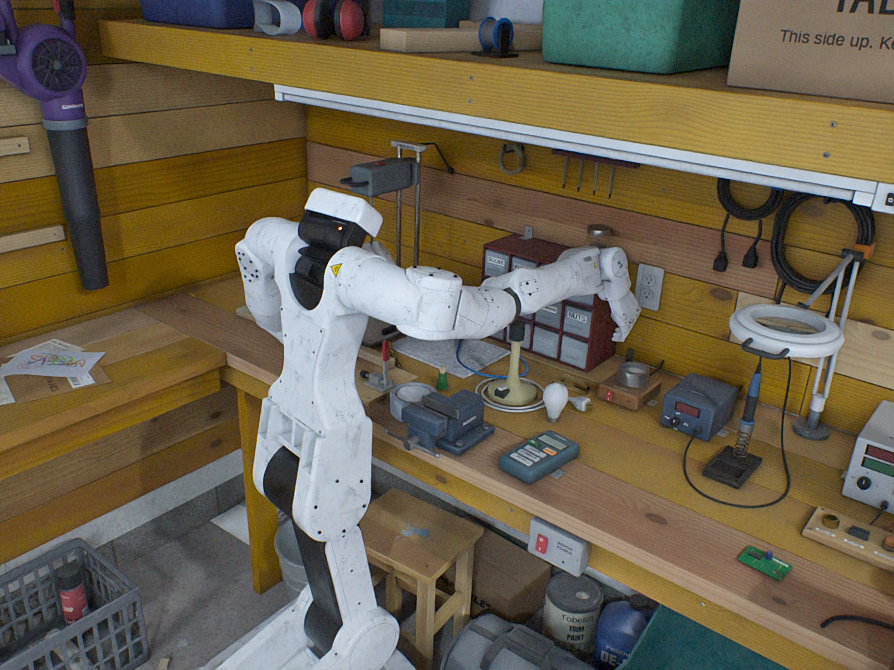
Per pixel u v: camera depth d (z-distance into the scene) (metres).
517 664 2.056
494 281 1.510
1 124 1.962
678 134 1.181
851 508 1.585
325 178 2.725
